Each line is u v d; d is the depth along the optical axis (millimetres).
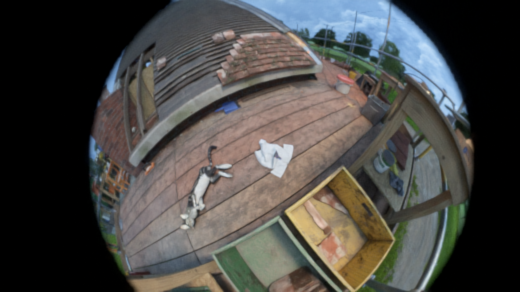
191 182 780
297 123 1085
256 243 576
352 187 521
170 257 403
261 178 828
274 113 1168
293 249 558
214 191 753
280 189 769
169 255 411
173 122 845
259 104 1270
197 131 1088
